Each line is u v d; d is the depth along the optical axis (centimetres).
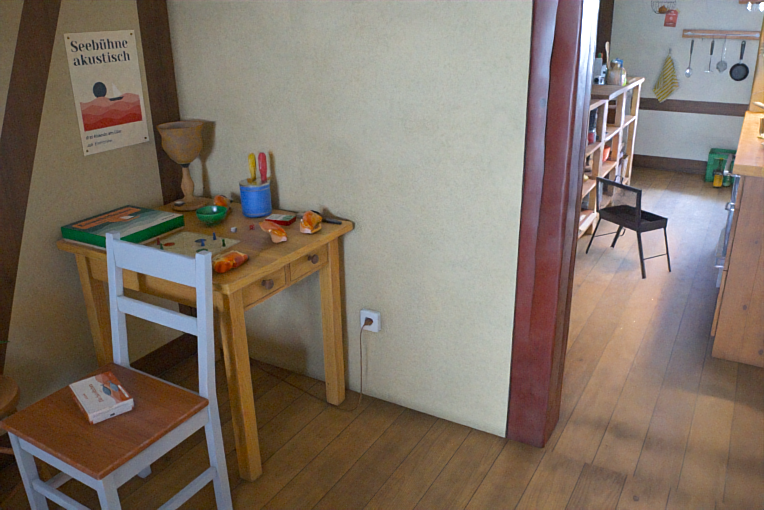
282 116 234.5
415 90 204.2
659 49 579.2
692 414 241.4
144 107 243.9
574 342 296.6
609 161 474.1
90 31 218.2
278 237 208.5
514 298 210.8
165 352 275.5
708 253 401.0
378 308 241.3
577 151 192.6
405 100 207.1
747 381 261.7
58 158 216.4
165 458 222.8
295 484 209.9
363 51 208.9
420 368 240.6
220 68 241.9
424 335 234.6
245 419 201.8
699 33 552.6
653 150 611.2
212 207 235.1
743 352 273.8
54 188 217.1
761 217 253.1
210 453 187.3
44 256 218.2
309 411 248.8
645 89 596.8
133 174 245.2
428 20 194.2
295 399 256.7
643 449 222.9
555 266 200.0
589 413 244.0
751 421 235.9
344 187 230.9
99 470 149.6
